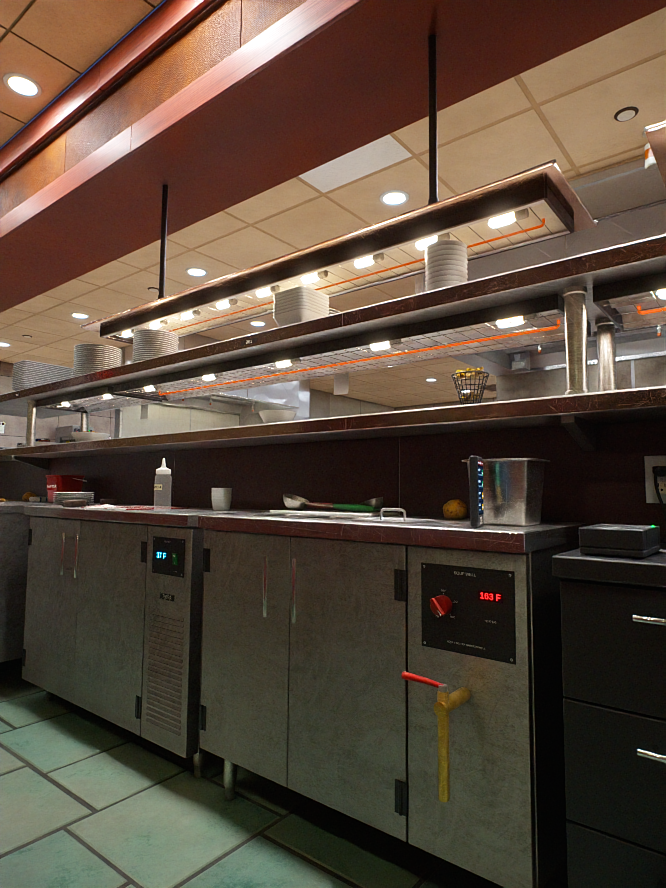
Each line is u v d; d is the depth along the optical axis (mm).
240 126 2277
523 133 2669
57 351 7002
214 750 1617
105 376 2612
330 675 1377
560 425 1496
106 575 2038
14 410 3689
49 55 2604
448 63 1933
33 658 2343
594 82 2336
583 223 1689
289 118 2226
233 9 2086
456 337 1840
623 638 985
